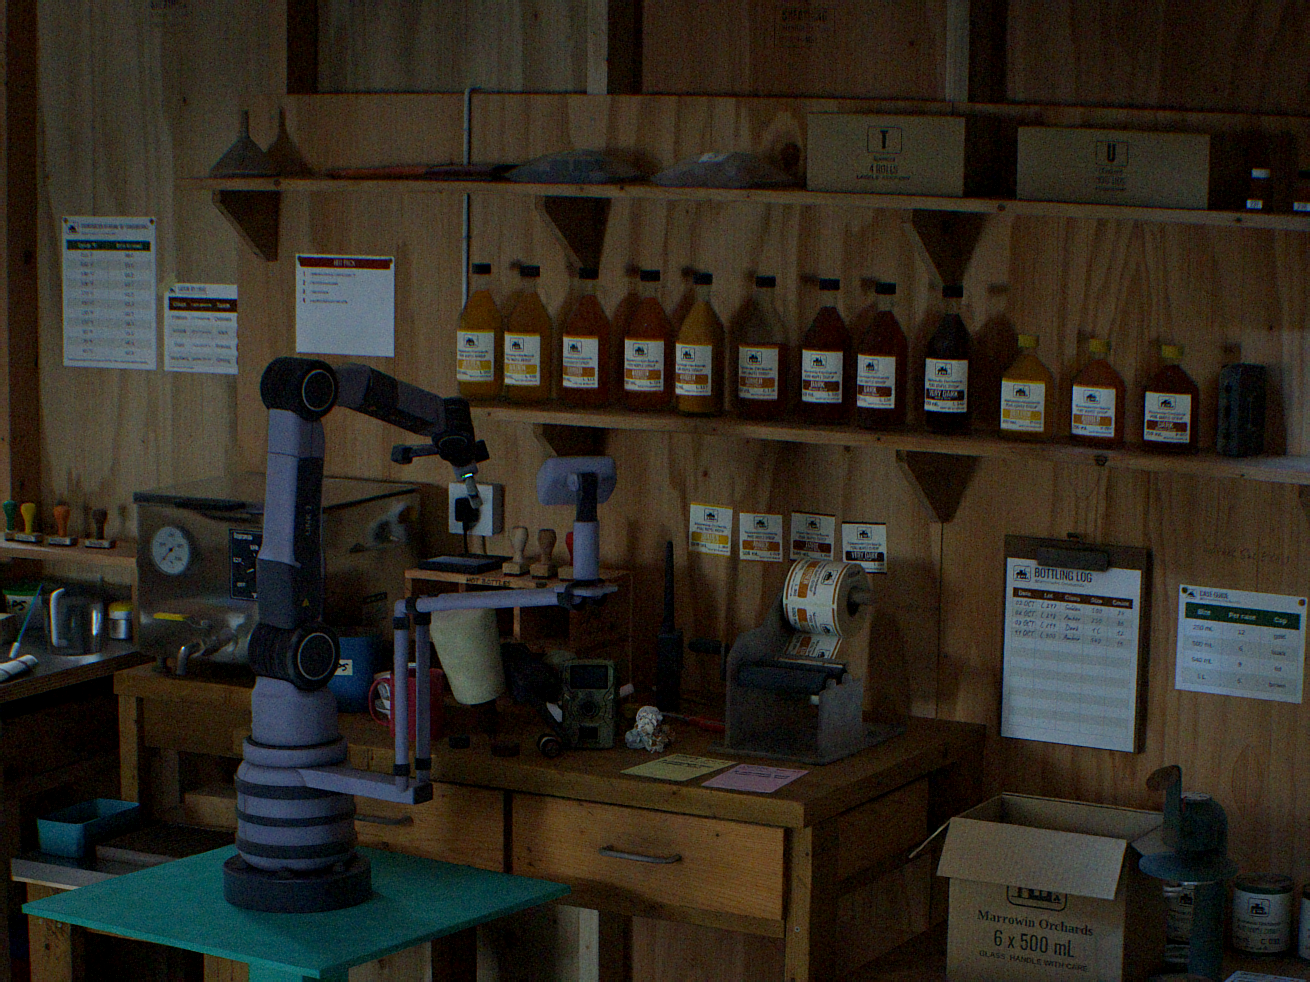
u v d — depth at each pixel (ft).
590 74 16.286
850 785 14.666
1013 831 14.440
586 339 16.101
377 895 14.287
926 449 15.171
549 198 15.976
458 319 16.950
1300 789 15.325
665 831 14.673
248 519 16.532
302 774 13.891
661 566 16.714
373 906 14.100
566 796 14.838
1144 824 14.779
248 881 13.976
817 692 15.052
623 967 17.790
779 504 16.305
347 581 16.588
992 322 15.519
